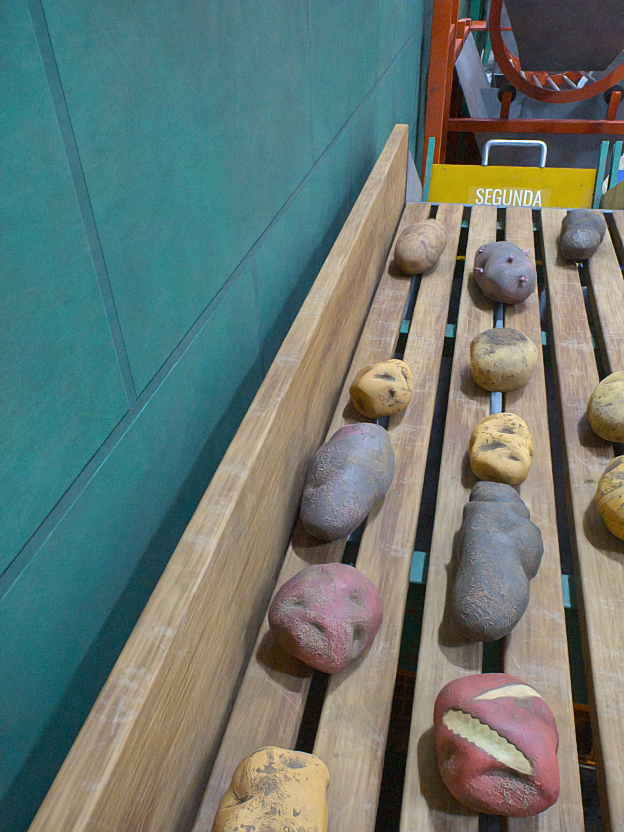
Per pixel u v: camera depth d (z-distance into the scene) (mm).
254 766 312
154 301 345
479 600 384
